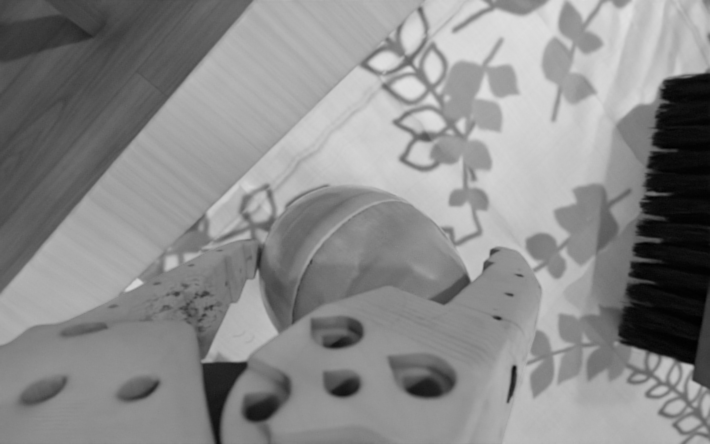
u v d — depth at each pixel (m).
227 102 0.138
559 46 0.158
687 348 0.155
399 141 0.150
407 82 0.148
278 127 0.142
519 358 0.059
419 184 0.153
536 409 0.175
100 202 0.134
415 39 0.147
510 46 0.154
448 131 0.153
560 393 0.176
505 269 0.084
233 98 0.138
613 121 0.167
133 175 0.135
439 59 0.149
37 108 0.780
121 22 0.791
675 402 0.191
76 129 0.797
